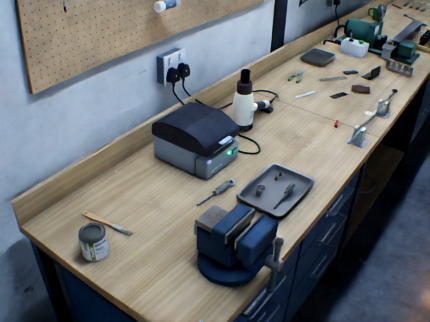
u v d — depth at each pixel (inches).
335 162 64.03
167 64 66.03
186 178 59.86
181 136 57.91
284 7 91.79
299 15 99.73
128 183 58.58
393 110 78.10
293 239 51.24
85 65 54.53
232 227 43.29
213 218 45.64
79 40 52.12
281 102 78.35
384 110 75.12
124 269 46.76
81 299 57.03
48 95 52.41
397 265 94.90
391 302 86.62
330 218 68.00
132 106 65.99
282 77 86.99
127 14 56.82
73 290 57.23
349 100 80.30
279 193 57.68
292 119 73.61
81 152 60.87
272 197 56.99
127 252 48.75
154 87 68.43
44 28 47.25
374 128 72.46
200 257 47.50
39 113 52.32
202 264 46.70
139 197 56.38
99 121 61.50
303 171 61.99
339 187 59.33
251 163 63.11
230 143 61.49
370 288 89.68
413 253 97.88
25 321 63.20
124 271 46.53
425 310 84.72
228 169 61.79
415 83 88.70
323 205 56.25
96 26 53.40
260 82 84.67
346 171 62.33
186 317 42.18
